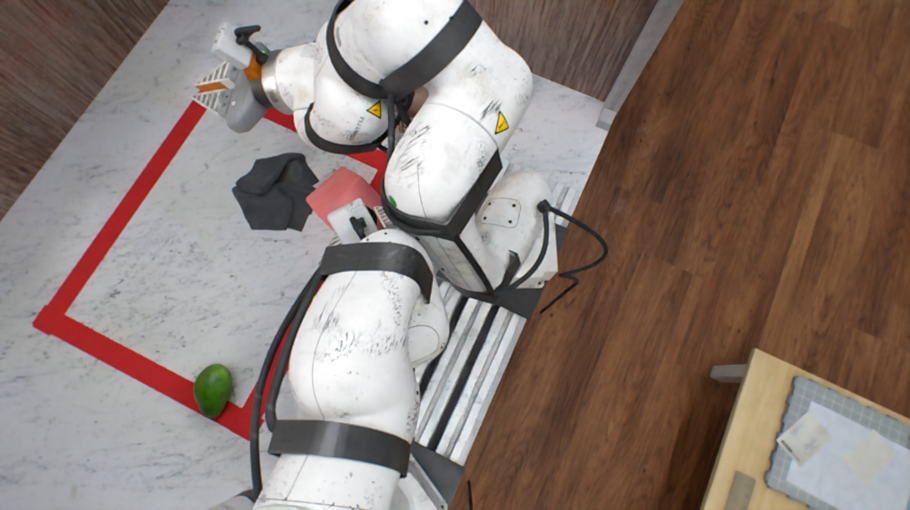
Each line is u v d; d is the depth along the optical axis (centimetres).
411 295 35.5
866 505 118.0
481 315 81.4
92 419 81.1
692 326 157.4
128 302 86.4
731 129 176.5
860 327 156.9
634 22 76.1
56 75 88.9
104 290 87.0
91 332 85.0
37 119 89.1
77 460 79.4
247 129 60.8
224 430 80.5
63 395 82.2
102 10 91.7
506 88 39.2
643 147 174.8
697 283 161.2
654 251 164.2
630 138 175.8
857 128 176.3
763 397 126.1
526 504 143.5
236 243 89.3
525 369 154.0
